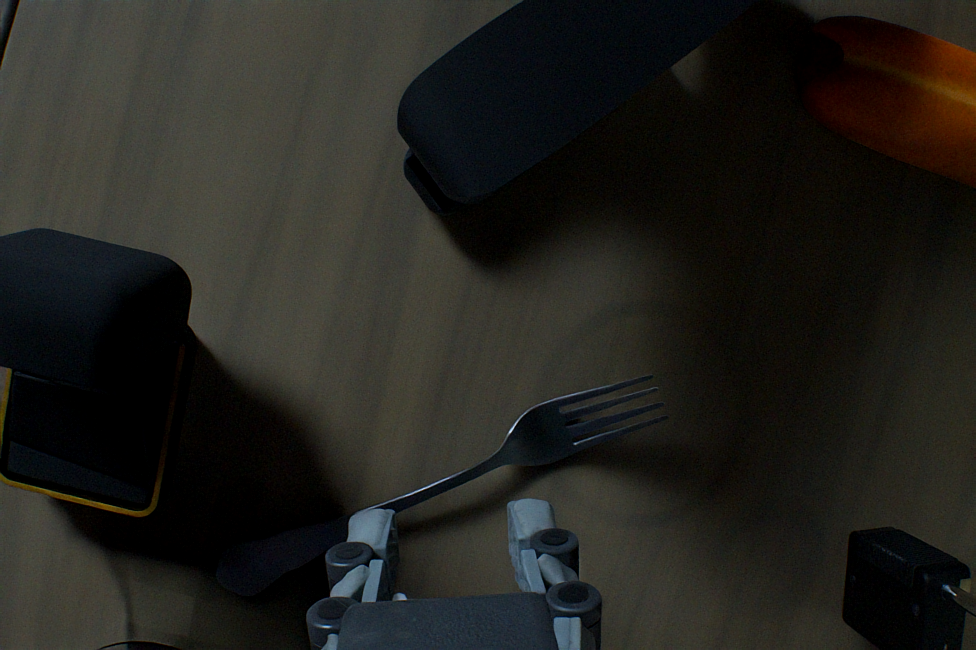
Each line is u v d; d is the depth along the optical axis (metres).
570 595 0.164
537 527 0.197
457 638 0.100
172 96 0.232
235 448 0.245
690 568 0.270
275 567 0.248
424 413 0.252
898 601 0.244
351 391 0.248
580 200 0.252
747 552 0.272
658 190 0.255
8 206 0.228
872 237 0.267
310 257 0.243
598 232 0.254
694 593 0.271
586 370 0.258
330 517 0.251
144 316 0.176
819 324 0.267
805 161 0.261
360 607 0.108
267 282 0.242
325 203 0.242
